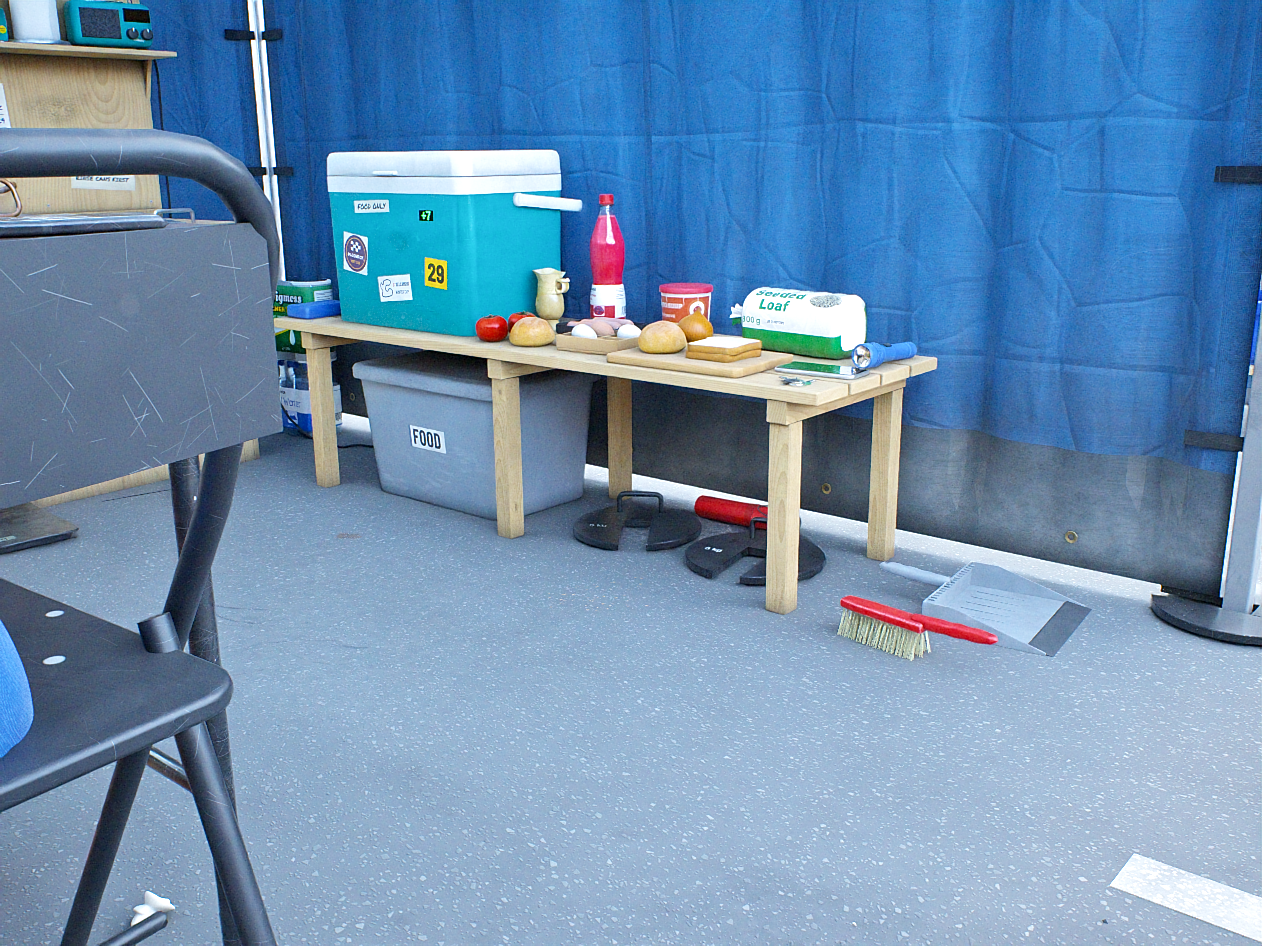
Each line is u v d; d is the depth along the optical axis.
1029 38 2.070
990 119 2.172
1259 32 1.829
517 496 2.472
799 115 2.421
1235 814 1.431
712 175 2.549
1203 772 1.527
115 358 0.590
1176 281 2.023
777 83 2.425
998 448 2.260
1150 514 2.119
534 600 2.139
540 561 2.343
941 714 1.692
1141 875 1.311
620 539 2.432
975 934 1.218
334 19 3.258
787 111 2.428
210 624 1.018
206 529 0.770
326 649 1.938
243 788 1.515
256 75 3.458
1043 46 2.050
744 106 2.476
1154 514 2.115
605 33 2.691
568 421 2.663
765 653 1.903
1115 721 1.665
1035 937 1.213
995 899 1.274
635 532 2.514
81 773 0.668
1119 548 2.143
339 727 1.674
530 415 2.563
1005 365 2.216
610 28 2.680
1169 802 1.459
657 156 2.656
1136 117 1.981
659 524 2.493
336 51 3.279
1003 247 2.188
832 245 2.418
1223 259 1.931
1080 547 2.180
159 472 2.946
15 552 2.432
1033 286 2.144
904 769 1.543
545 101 2.815
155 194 3.196
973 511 2.322
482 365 2.782
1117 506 2.137
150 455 0.616
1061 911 1.253
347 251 2.710
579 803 1.472
